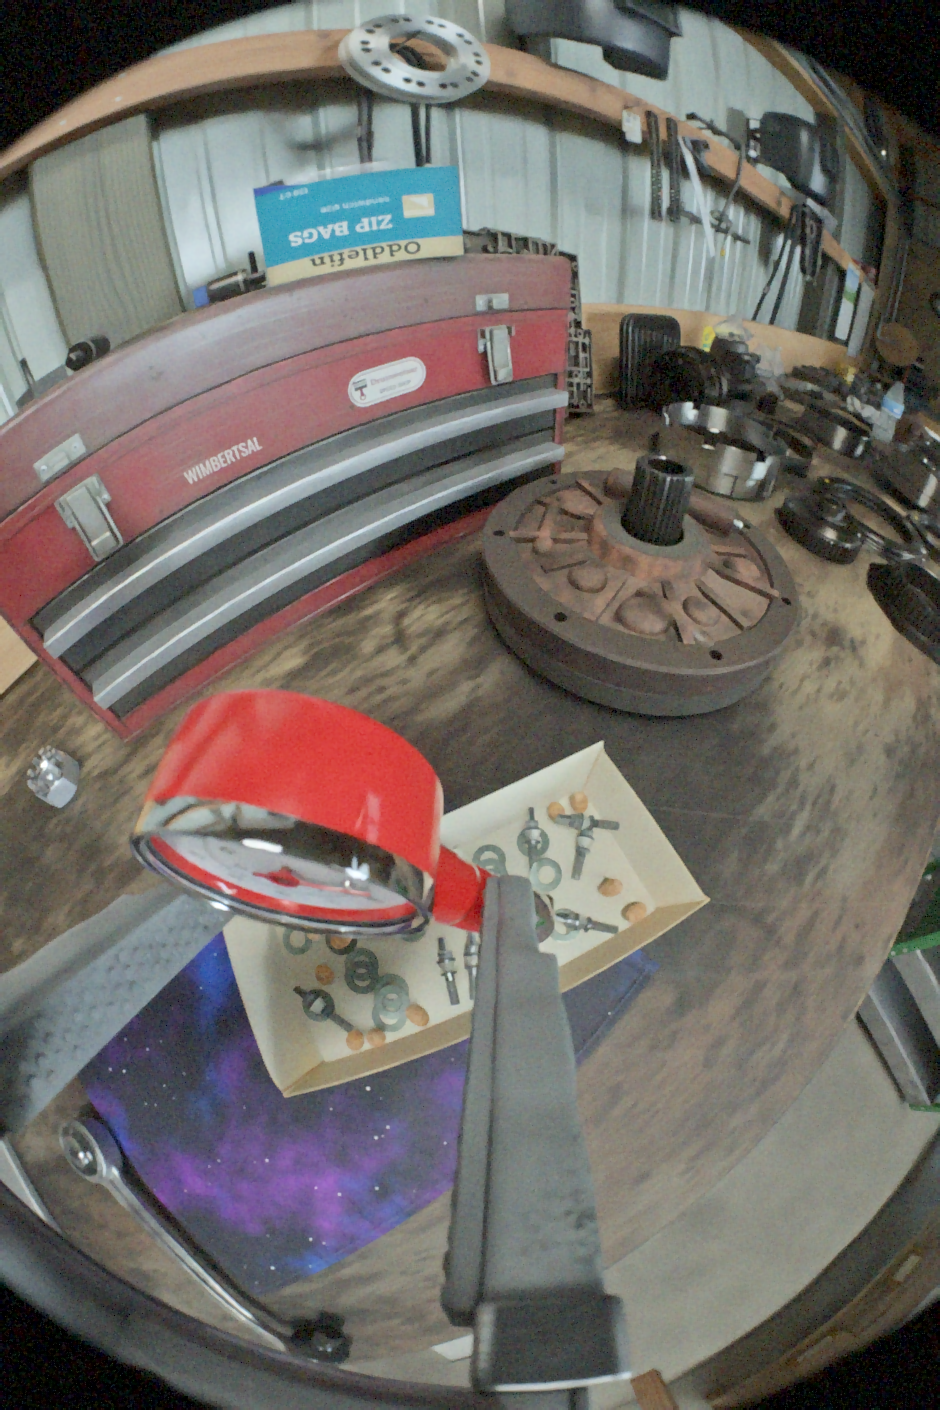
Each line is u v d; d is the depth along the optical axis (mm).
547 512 343
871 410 803
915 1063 598
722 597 292
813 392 884
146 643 280
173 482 221
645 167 401
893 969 788
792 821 259
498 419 334
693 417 539
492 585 312
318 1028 205
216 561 283
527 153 331
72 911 235
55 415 135
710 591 288
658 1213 131
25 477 143
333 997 216
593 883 248
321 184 130
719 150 285
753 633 268
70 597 213
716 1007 202
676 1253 485
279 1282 95
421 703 326
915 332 1429
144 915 73
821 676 325
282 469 271
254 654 362
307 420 255
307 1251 116
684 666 254
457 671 341
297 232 158
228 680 349
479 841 266
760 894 235
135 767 305
